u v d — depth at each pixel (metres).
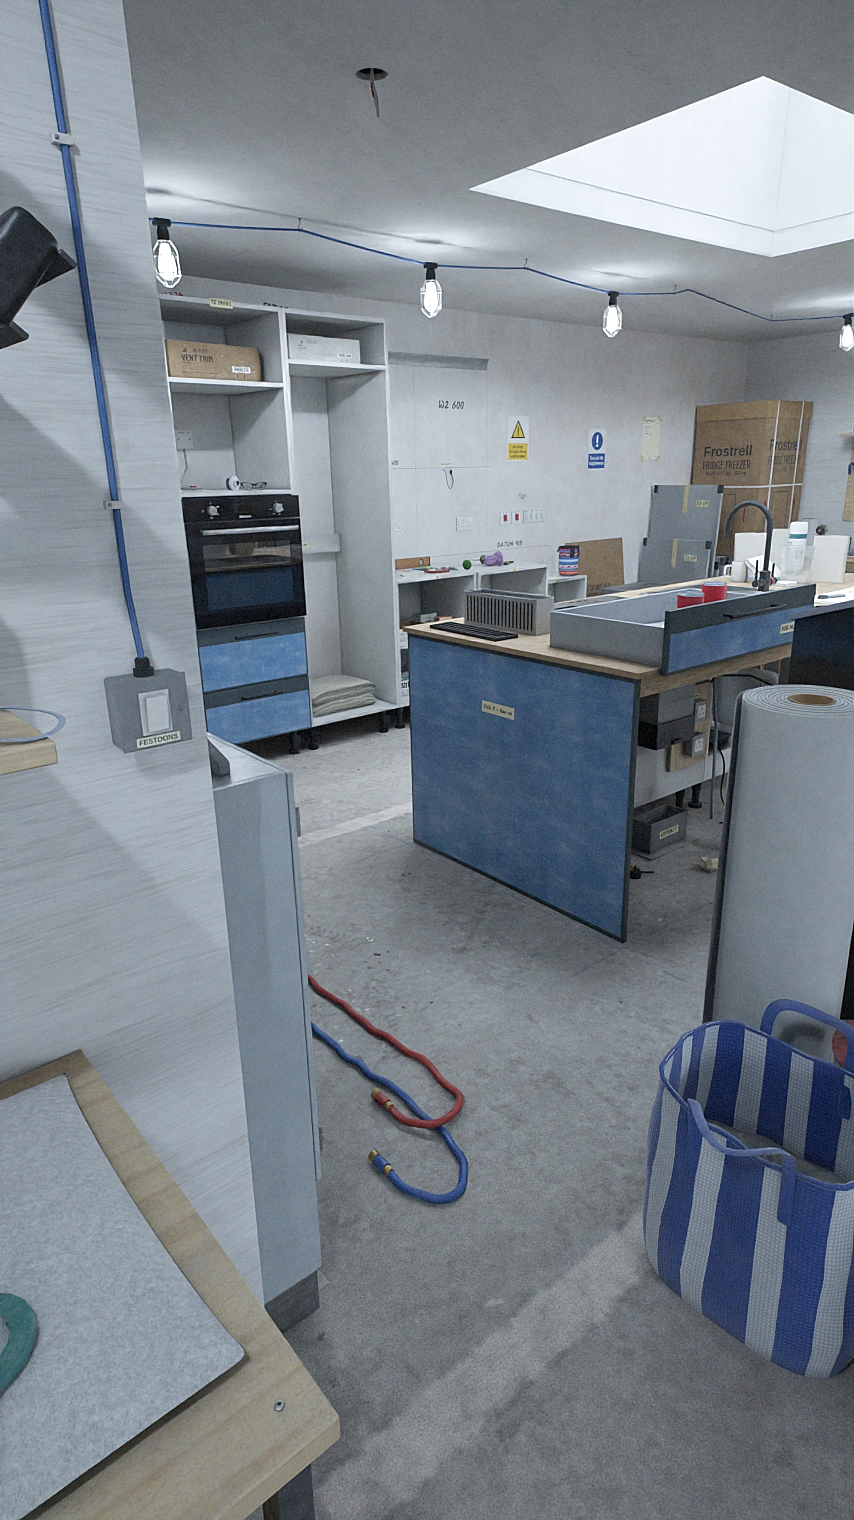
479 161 2.767
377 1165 1.910
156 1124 1.152
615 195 3.468
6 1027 0.994
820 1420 1.422
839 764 1.657
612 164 3.419
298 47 2.016
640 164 3.511
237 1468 0.615
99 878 1.022
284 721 4.545
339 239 3.655
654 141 3.529
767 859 1.759
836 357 6.718
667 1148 1.593
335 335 4.723
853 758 1.657
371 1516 1.304
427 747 3.373
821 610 2.218
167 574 0.988
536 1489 1.333
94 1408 0.632
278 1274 1.527
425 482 5.474
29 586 0.901
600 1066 2.233
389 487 4.647
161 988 1.108
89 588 0.938
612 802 2.697
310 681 5.009
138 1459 0.622
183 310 3.984
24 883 0.968
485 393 5.611
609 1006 2.477
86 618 0.943
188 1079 1.167
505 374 5.679
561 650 2.818
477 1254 1.714
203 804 1.085
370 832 3.692
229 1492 0.601
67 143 0.827
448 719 3.235
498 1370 1.500
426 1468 1.362
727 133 3.784
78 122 0.837
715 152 3.765
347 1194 1.859
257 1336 0.704
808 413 6.867
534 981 2.603
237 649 4.279
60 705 0.947
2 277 0.497
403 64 2.106
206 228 3.468
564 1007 2.476
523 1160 1.939
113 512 0.931
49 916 0.995
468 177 2.914
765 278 4.661
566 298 5.042
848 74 2.241
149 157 2.693
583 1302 1.615
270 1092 1.419
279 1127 1.449
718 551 7.070
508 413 5.770
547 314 5.557
